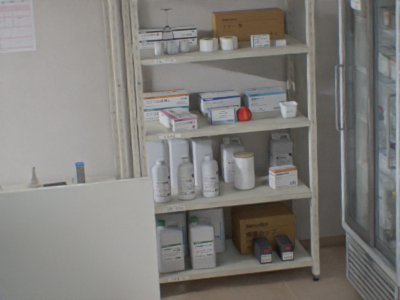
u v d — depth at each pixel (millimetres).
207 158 5179
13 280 2920
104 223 2926
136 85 4914
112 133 5395
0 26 5188
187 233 5653
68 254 2930
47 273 2933
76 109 5366
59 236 2911
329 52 5537
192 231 5220
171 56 4940
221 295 5233
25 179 5412
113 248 2950
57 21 5234
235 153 5312
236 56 4970
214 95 5335
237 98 5315
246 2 5385
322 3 5461
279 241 5348
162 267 5241
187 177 5152
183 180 5156
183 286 5371
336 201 5765
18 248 2899
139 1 5283
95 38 5290
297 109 5586
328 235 5810
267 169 5643
